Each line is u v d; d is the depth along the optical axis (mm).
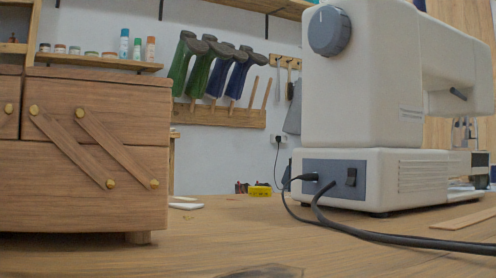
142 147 330
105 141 309
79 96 304
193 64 2654
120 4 2404
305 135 616
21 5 1950
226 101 2772
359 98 530
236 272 266
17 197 276
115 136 319
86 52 2165
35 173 285
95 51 2178
